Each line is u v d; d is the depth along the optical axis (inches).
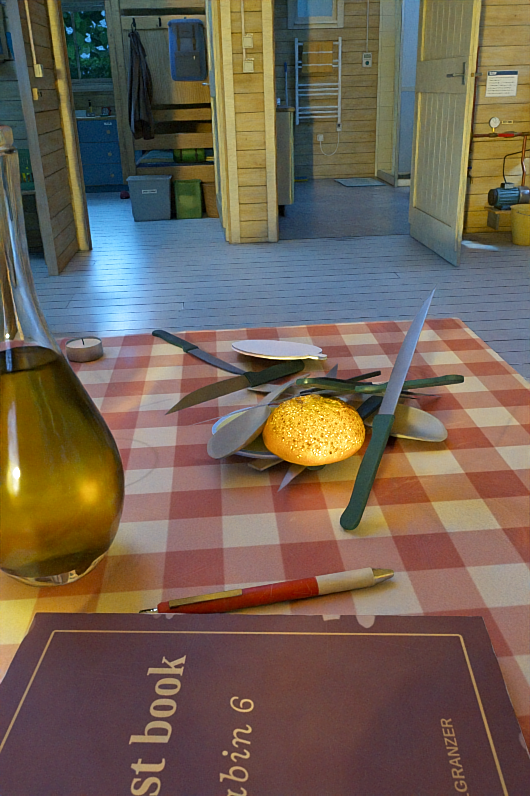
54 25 169.59
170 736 11.09
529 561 16.22
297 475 20.09
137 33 214.79
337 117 311.31
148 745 10.95
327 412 19.60
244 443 19.43
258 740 10.98
